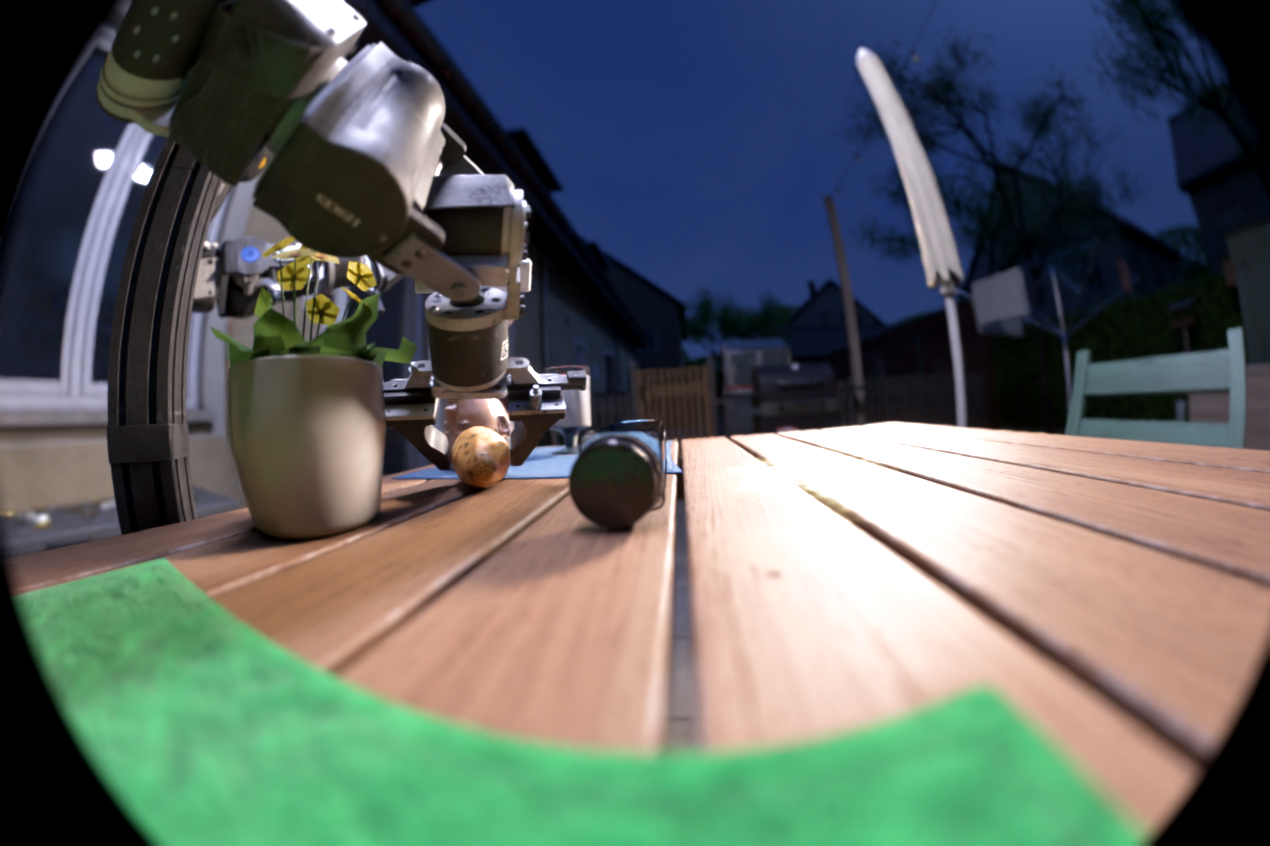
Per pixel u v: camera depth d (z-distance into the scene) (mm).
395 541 152
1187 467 57
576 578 123
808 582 105
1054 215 2892
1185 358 172
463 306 231
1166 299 1125
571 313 6246
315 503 137
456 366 220
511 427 418
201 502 532
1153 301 1323
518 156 3075
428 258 154
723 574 120
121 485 69
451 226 168
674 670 962
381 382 191
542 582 119
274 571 97
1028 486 137
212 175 123
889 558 109
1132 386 303
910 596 82
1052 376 3132
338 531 150
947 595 76
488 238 179
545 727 52
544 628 89
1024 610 55
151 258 86
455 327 203
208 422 828
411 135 118
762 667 68
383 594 98
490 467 269
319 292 398
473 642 79
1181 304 841
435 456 278
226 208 828
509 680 66
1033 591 60
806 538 142
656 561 136
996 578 74
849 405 4773
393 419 230
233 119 51
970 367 4900
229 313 267
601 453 173
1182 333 974
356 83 87
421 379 240
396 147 108
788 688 59
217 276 222
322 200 100
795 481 247
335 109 79
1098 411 2335
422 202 138
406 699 53
